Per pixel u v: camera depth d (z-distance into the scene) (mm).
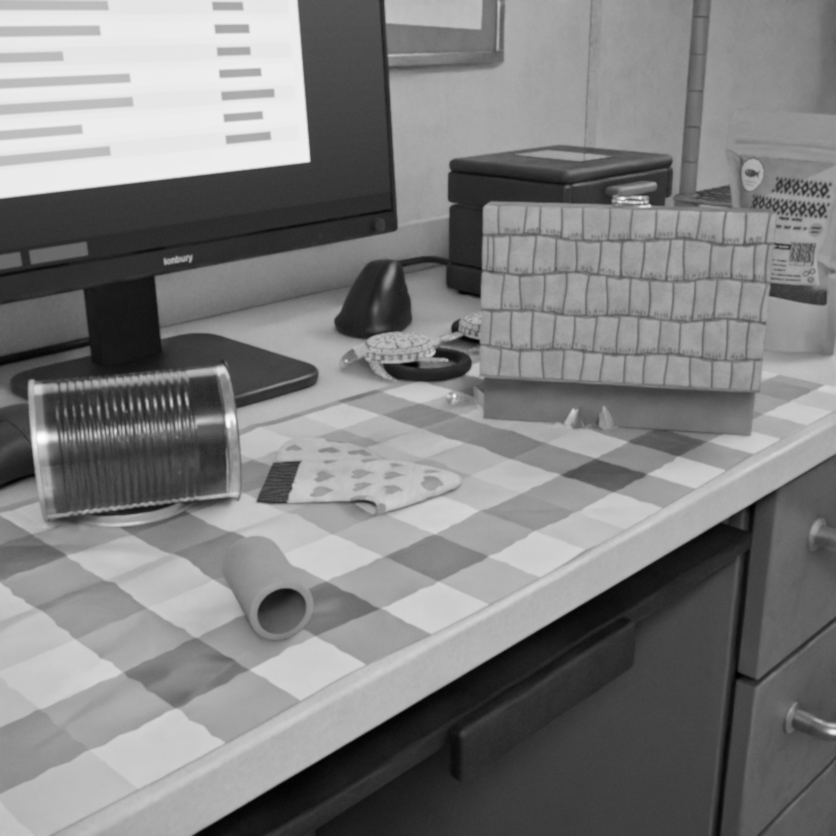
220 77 890
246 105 912
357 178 1011
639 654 1007
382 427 846
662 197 1241
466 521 687
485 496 724
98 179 829
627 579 797
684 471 762
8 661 540
